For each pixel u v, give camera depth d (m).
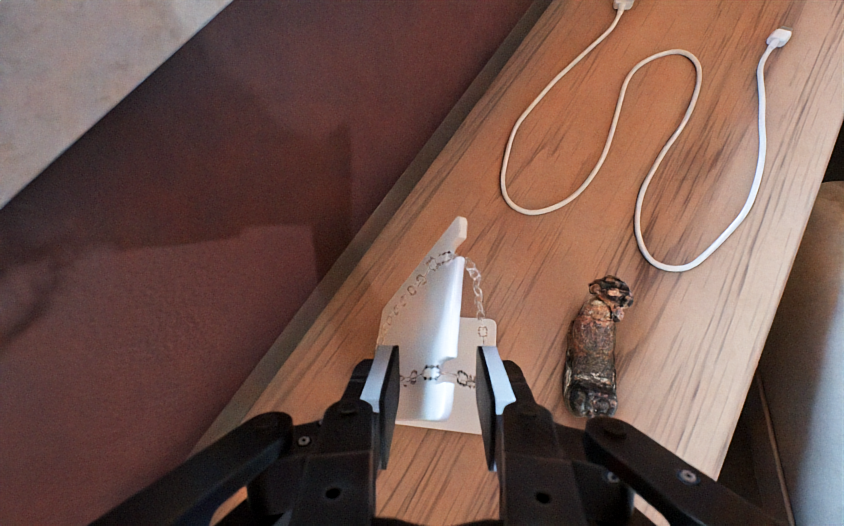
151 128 0.155
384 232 0.298
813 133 0.259
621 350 0.224
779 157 0.257
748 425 0.452
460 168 0.310
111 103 0.126
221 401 0.259
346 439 0.083
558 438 0.090
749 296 0.223
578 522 0.057
